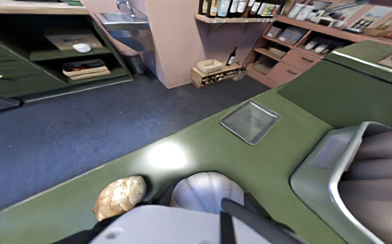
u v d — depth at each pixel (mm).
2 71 856
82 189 143
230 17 901
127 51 1383
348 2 1140
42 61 1027
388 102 182
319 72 227
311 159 185
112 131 1051
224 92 1610
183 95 1478
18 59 842
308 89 258
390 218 96
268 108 280
